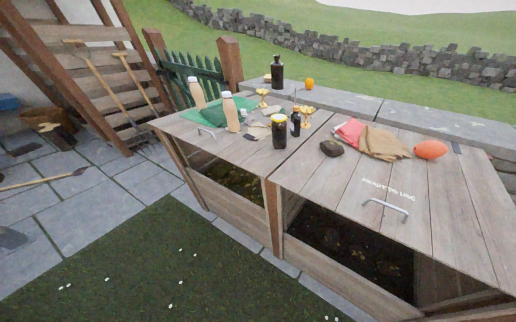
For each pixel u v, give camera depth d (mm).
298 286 1043
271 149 709
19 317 877
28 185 1533
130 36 1568
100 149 1992
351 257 960
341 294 985
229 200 1010
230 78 1349
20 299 931
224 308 945
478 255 407
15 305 912
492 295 455
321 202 507
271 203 709
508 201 548
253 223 1036
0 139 2045
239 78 1379
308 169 621
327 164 649
